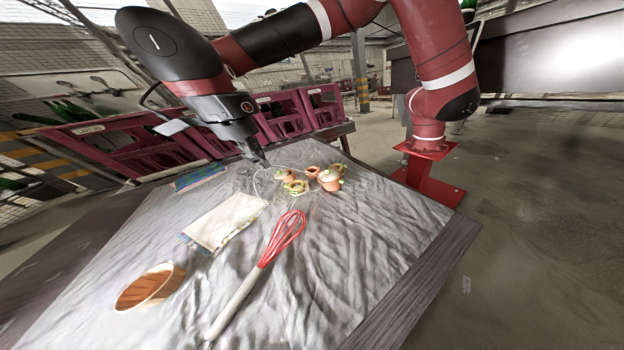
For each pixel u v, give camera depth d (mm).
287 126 993
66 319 242
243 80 4871
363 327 193
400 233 297
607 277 555
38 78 1328
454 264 240
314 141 838
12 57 1246
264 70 5020
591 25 339
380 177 467
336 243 296
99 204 544
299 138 924
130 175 615
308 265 266
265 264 261
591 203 819
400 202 367
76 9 1281
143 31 164
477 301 544
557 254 637
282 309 217
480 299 547
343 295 223
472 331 485
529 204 863
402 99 985
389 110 3493
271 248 273
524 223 770
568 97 2578
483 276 604
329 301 219
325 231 323
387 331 187
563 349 435
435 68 304
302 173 549
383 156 1588
